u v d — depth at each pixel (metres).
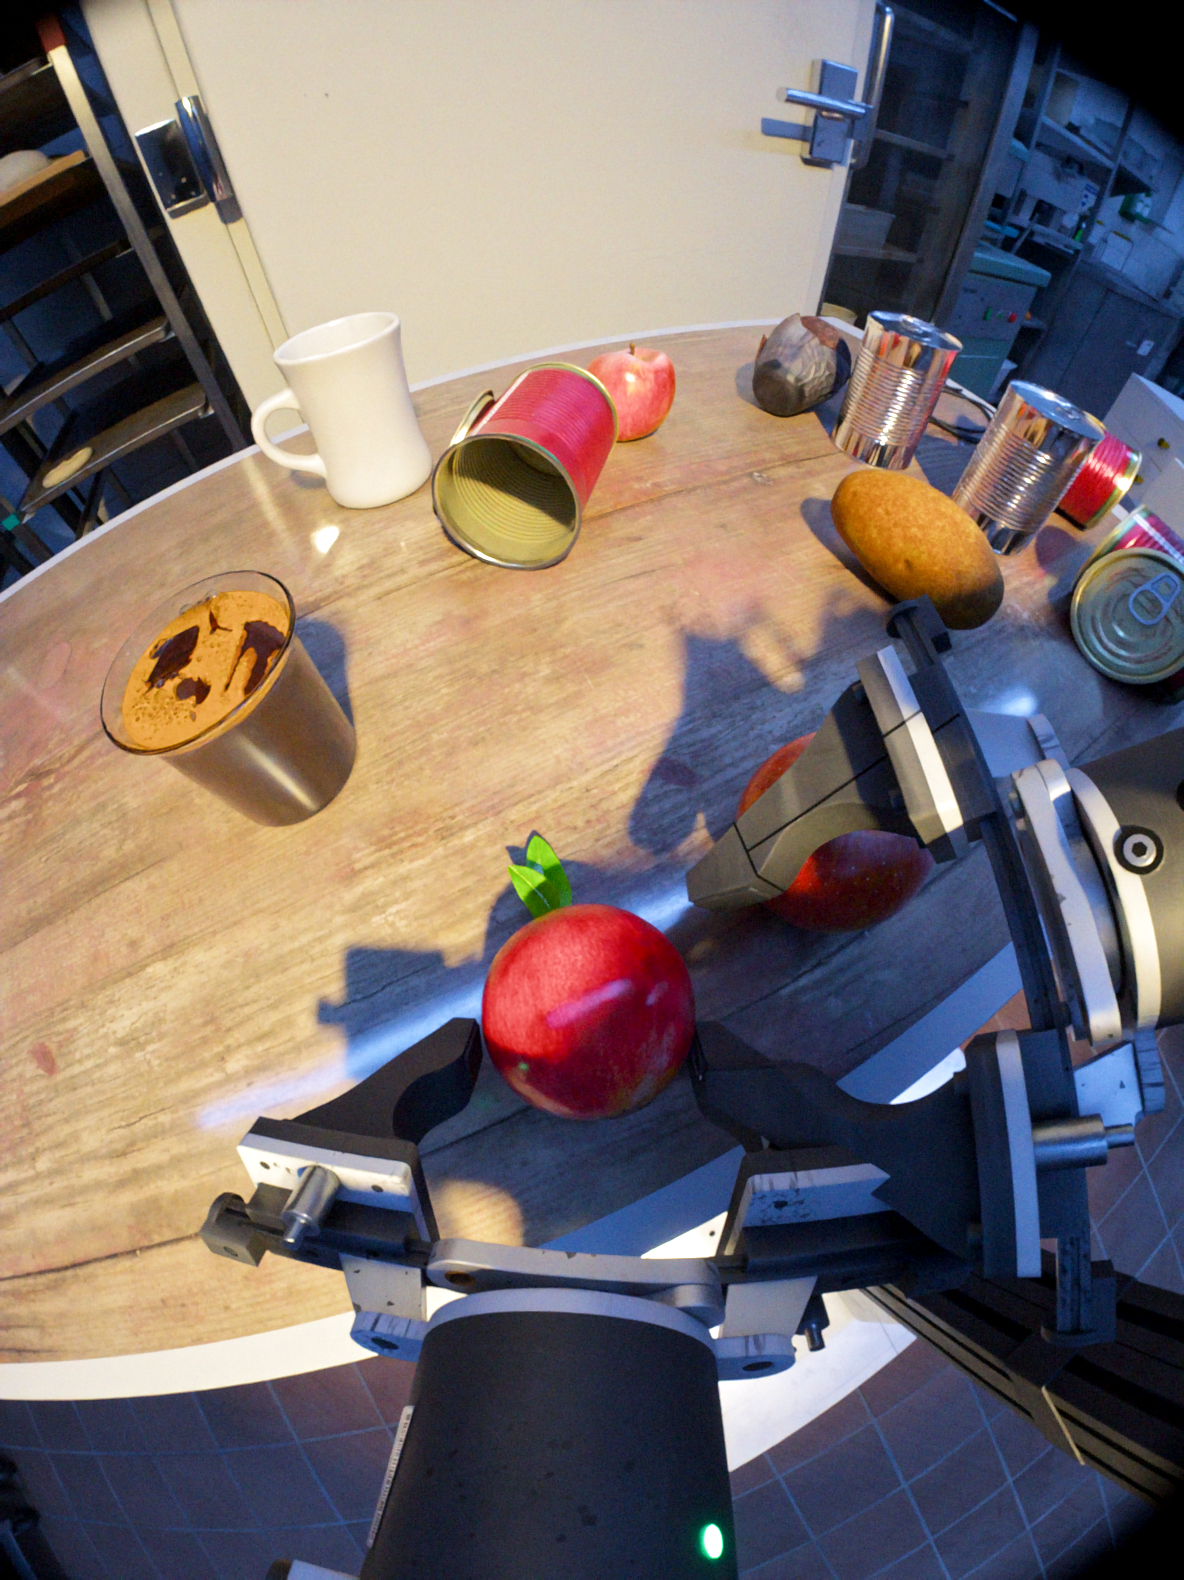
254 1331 0.153
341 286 0.416
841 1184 0.084
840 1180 0.084
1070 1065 0.069
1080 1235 0.053
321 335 0.278
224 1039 0.207
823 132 0.340
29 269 0.592
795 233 0.488
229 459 0.428
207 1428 0.598
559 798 0.242
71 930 0.234
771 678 0.260
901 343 0.250
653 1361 0.057
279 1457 0.580
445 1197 0.176
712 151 0.373
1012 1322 0.133
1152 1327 0.080
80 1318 0.150
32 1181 0.178
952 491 0.329
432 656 0.283
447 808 0.244
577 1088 0.134
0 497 0.591
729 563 0.298
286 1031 0.207
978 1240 0.061
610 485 0.340
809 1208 0.086
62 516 1.077
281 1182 0.101
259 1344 0.151
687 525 0.316
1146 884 0.055
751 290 0.564
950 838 0.103
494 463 0.320
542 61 0.256
